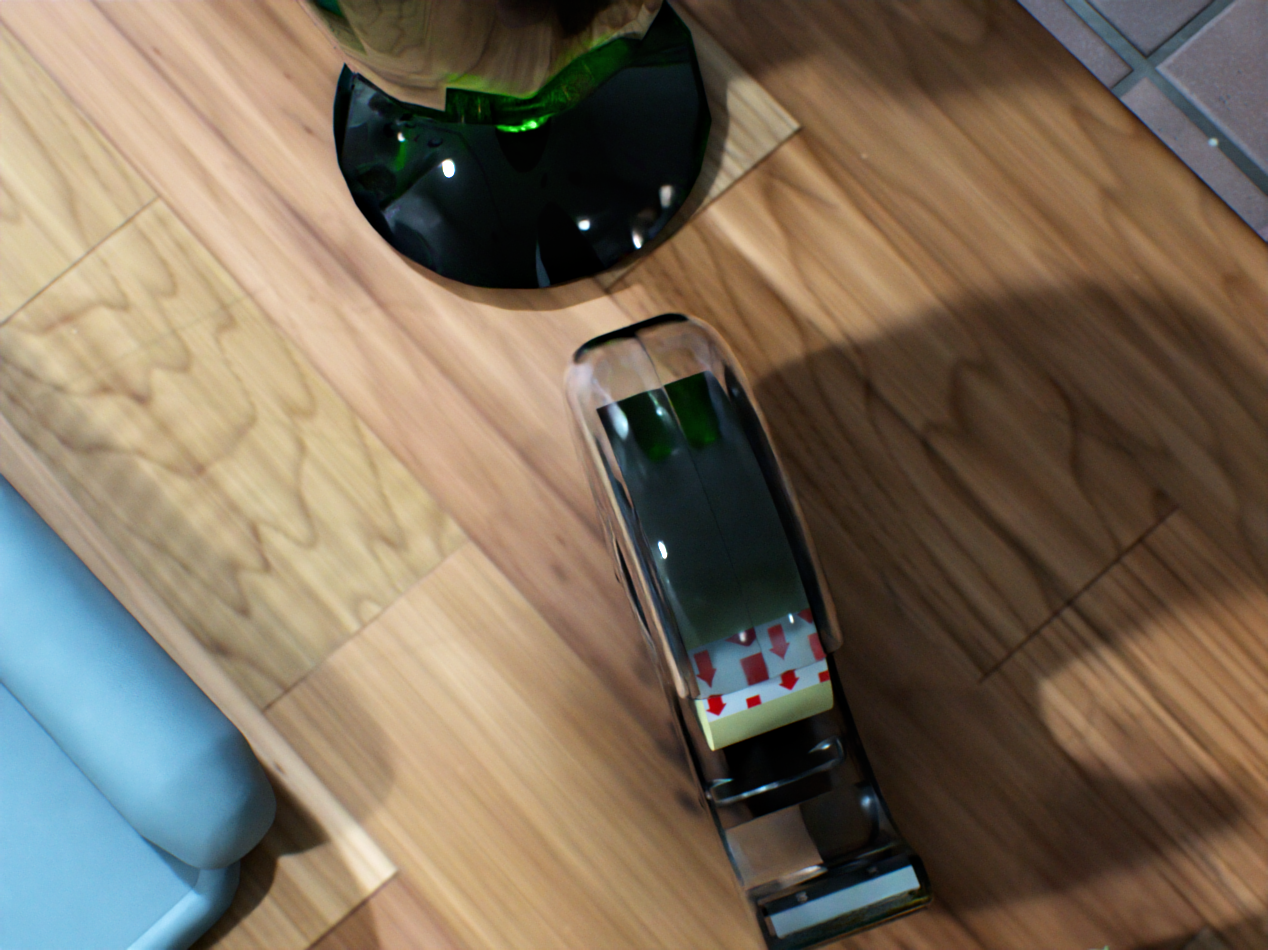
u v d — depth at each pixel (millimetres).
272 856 509
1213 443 521
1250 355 525
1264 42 1526
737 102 543
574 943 502
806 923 455
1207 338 526
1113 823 503
